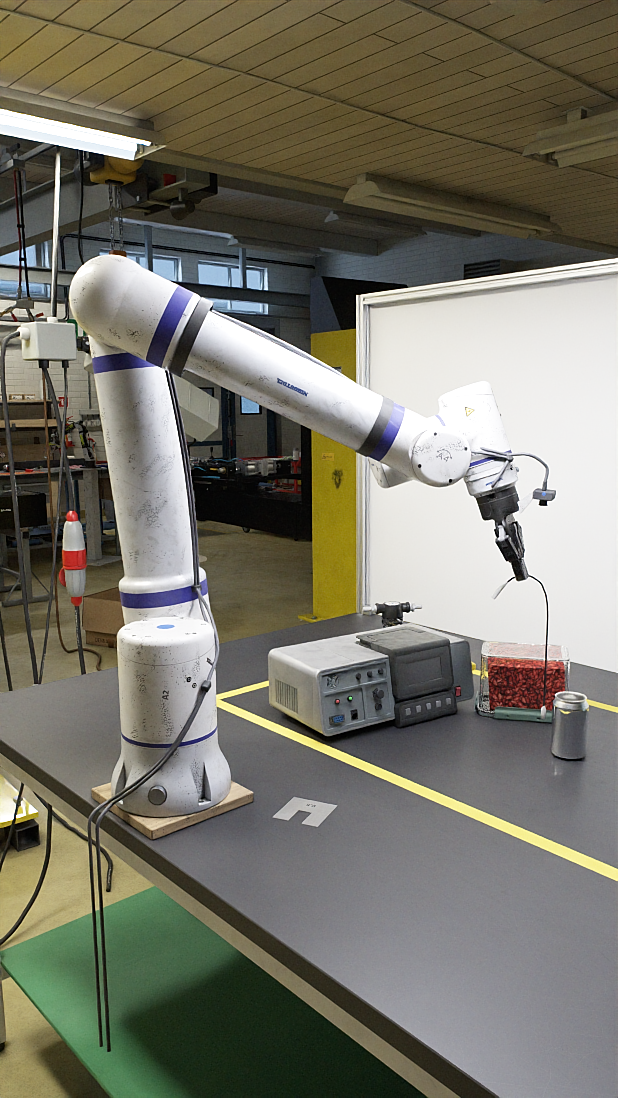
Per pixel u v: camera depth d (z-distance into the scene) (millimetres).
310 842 1316
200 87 3013
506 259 11166
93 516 8550
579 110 3257
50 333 2367
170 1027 1822
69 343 2407
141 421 1461
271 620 6203
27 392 11280
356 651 1812
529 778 1534
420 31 2575
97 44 2647
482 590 2411
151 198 4322
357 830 1352
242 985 1952
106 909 2252
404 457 1398
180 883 1249
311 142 3656
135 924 2186
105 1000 1406
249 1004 1890
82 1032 1810
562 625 2229
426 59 2785
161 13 2442
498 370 2286
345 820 1385
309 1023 1830
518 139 3640
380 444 1389
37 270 10970
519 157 3907
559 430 2169
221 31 2563
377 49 2703
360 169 4083
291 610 6500
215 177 4261
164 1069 1707
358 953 1049
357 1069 1703
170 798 1358
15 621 6241
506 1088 840
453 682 1849
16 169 4825
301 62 2801
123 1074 1695
